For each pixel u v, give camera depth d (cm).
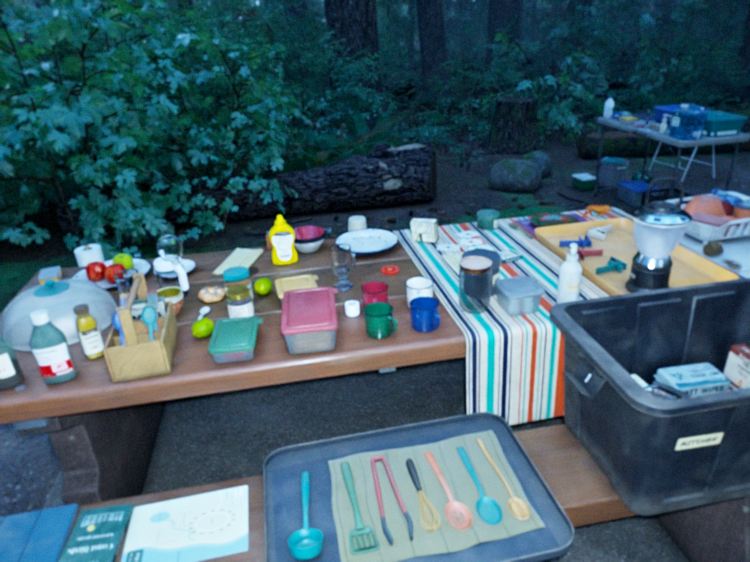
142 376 148.6
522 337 162.4
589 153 682.4
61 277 212.1
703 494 137.4
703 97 1032.7
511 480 148.1
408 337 160.9
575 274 166.3
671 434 123.2
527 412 175.5
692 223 244.3
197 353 158.5
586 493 145.2
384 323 158.7
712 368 166.5
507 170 575.0
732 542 159.9
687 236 253.0
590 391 138.4
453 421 170.4
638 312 162.3
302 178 529.7
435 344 158.6
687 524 178.7
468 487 146.8
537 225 231.7
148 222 438.1
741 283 165.6
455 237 230.1
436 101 1191.6
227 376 150.4
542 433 166.3
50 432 169.6
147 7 383.1
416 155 551.2
